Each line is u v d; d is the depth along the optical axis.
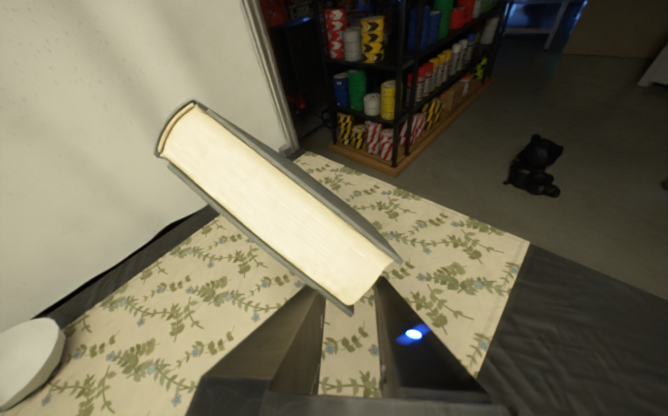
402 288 0.399
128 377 0.365
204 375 0.060
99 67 0.390
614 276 1.032
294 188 0.128
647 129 1.641
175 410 0.328
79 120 0.403
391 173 1.664
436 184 1.569
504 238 0.435
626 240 1.132
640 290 0.347
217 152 0.131
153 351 0.387
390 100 1.384
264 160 0.129
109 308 0.453
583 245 1.145
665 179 1.337
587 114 1.856
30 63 0.343
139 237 0.545
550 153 1.221
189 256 0.513
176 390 0.344
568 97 2.063
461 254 0.425
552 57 2.678
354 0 3.269
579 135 1.700
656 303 0.334
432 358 0.064
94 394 0.356
